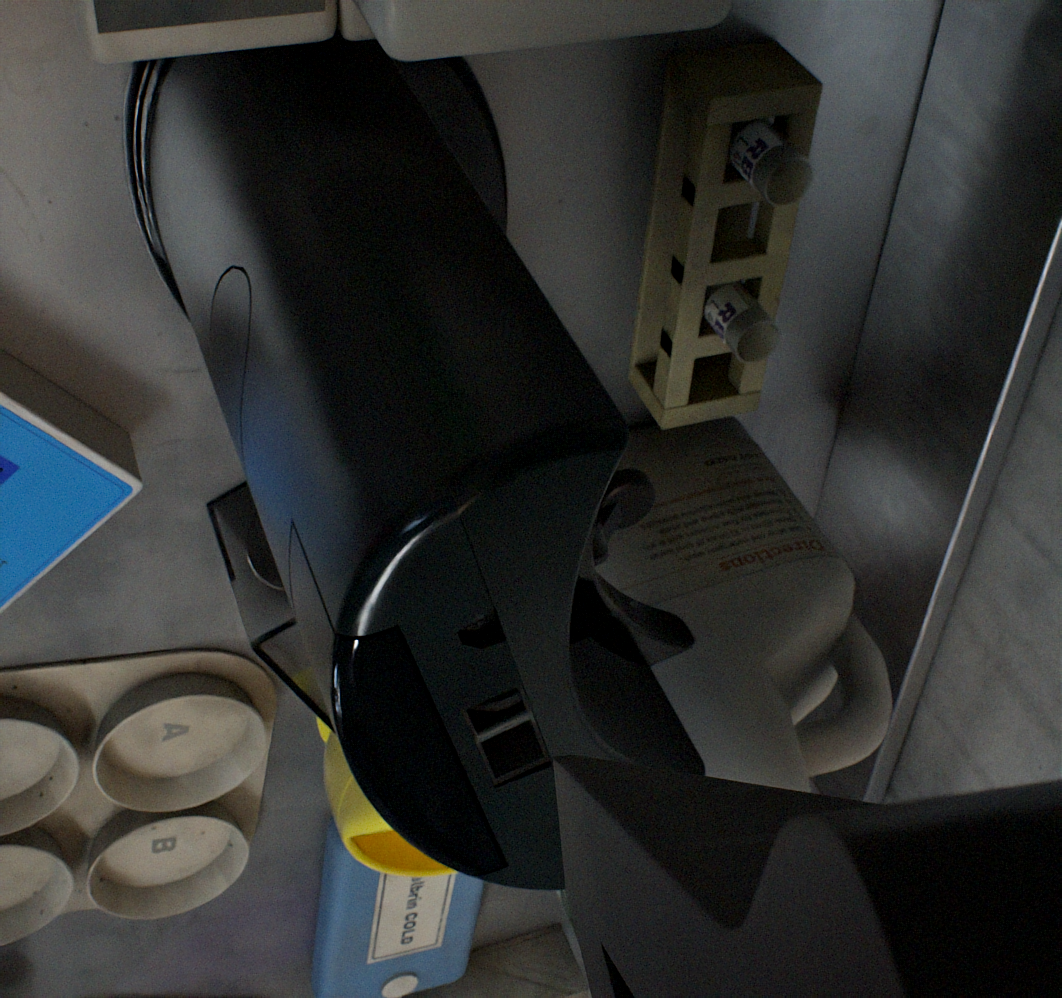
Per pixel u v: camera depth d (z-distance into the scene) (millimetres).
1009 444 567
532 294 328
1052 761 581
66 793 606
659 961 69
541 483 289
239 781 641
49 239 464
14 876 650
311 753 676
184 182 403
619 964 83
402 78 401
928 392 586
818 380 635
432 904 742
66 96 436
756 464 595
